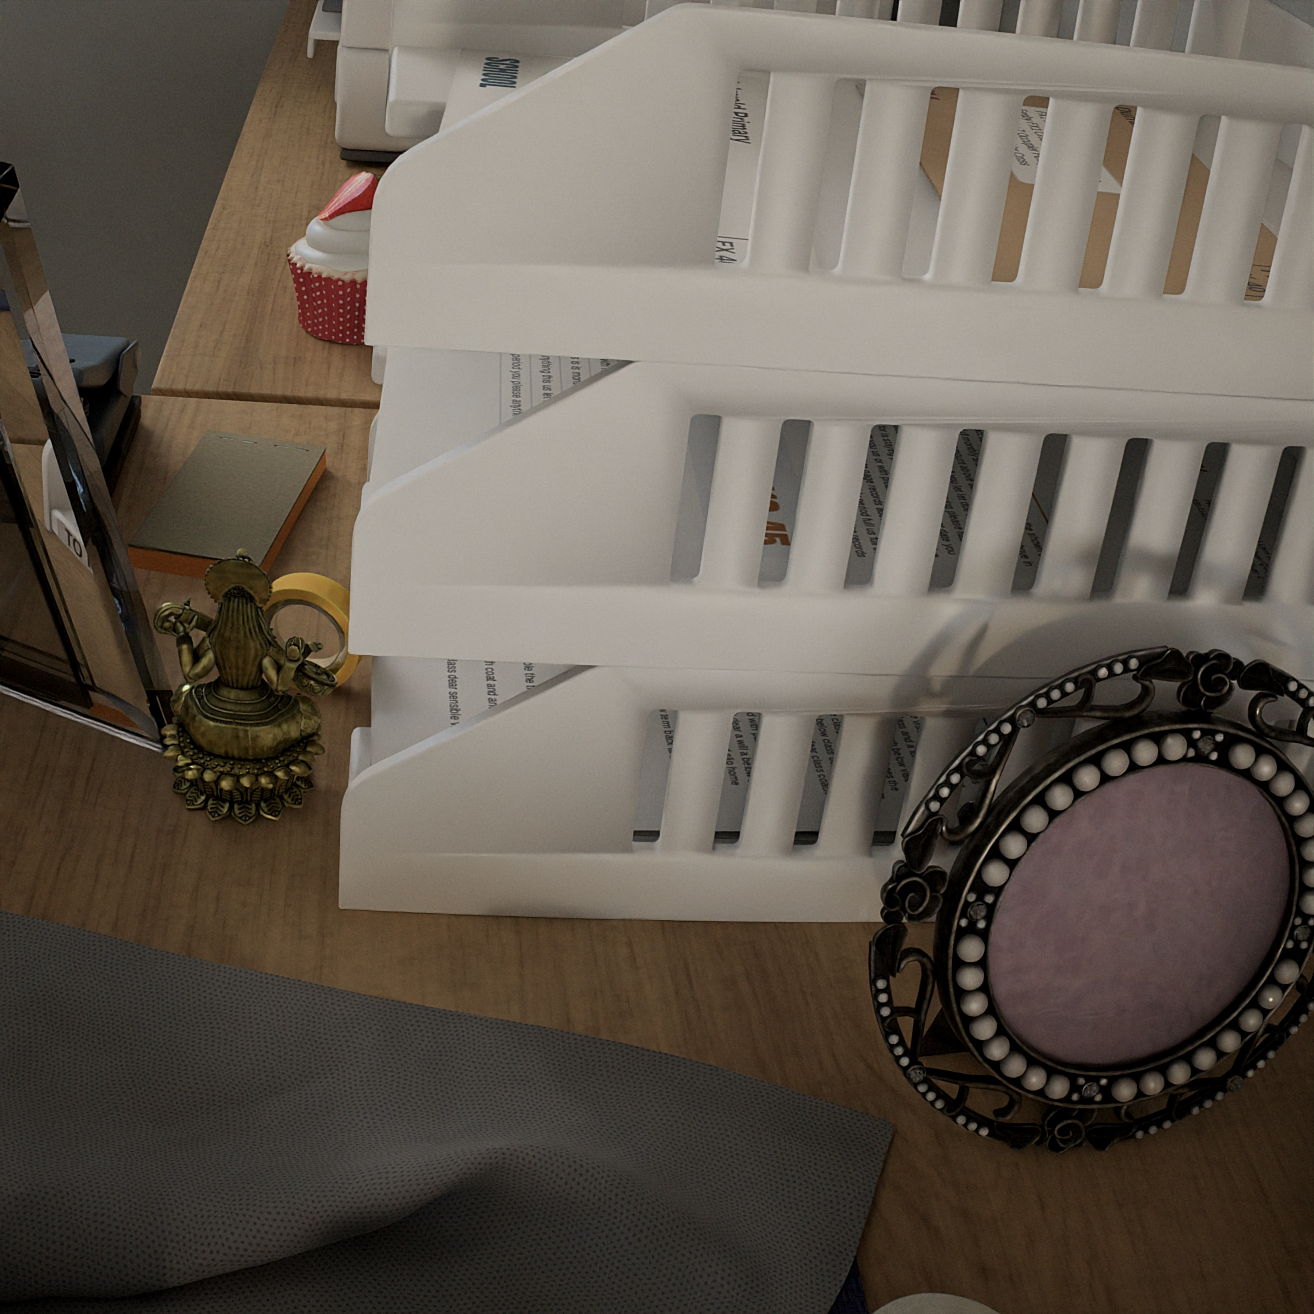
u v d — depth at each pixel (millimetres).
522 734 527
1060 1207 464
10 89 1622
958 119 466
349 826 534
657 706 527
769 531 567
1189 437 508
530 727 526
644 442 491
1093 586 556
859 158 466
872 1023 526
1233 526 522
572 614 510
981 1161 478
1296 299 494
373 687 630
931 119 659
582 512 498
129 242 1693
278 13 1622
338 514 771
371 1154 442
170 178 1673
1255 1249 452
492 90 640
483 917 552
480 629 509
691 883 555
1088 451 506
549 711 524
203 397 865
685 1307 415
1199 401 504
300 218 1087
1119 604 528
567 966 536
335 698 649
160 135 1655
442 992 520
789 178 465
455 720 618
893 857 558
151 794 586
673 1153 466
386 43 1148
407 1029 502
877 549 518
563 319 473
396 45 691
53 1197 405
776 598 515
